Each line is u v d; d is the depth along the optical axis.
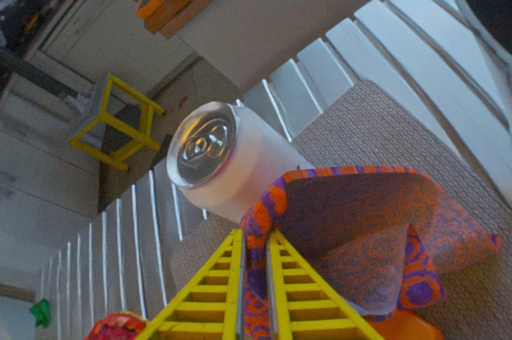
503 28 0.163
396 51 0.345
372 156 0.313
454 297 0.226
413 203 0.247
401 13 0.365
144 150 2.152
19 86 1.861
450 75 0.297
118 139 1.965
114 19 1.743
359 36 0.384
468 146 0.265
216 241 0.387
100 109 1.697
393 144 0.305
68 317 0.534
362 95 0.345
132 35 1.857
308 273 0.106
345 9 0.831
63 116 2.154
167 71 2.124
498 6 0.154
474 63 0.285
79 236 0.607
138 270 0.458
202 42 0.818
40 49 1.747
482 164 0.252
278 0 0.774
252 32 0.830
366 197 0.230
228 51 0.858
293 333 0.080
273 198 0.129
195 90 2.064
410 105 0.313
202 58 2.172
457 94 0.287
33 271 1.371
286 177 0.134
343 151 0.334
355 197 0.223
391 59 0.359
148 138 1.935
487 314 0.206
